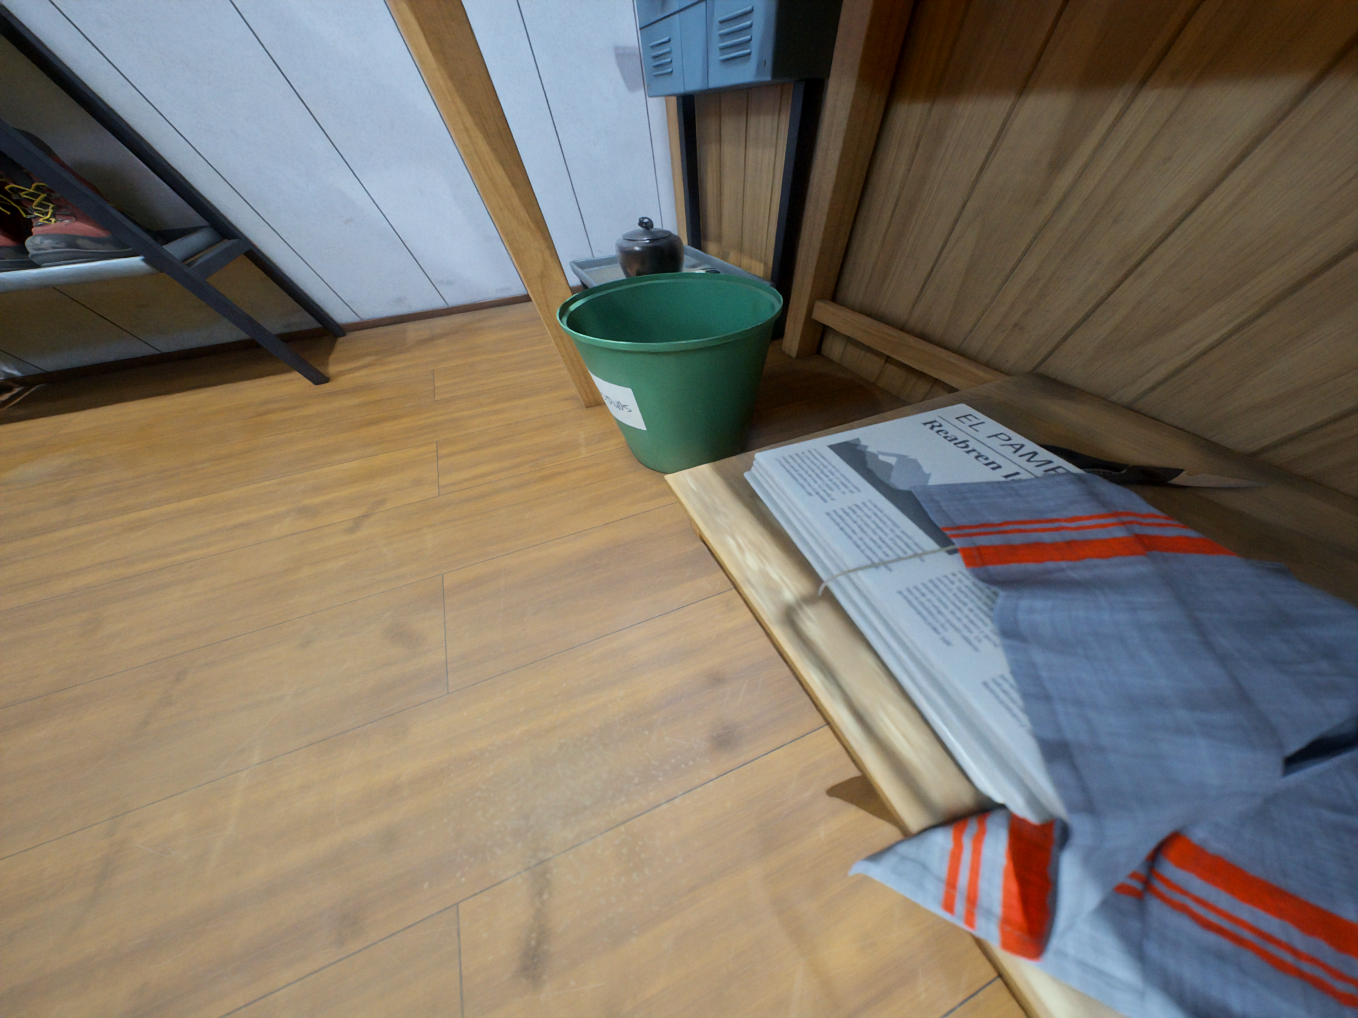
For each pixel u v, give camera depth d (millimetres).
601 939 268
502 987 256
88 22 621
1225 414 376
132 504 622
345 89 765
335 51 725
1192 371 382
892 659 217
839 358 831
